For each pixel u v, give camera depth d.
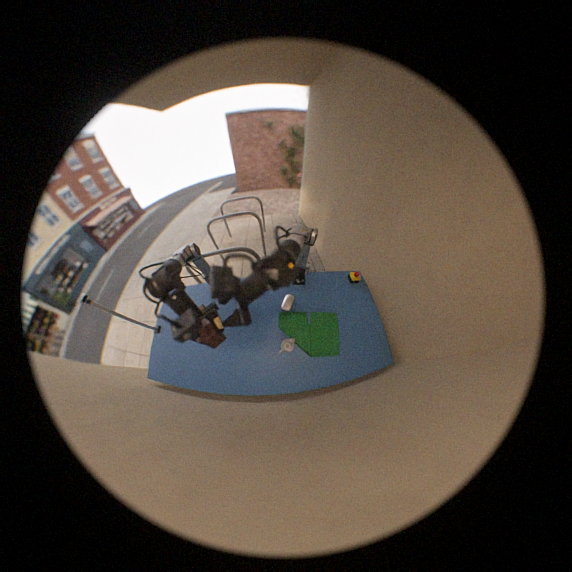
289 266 0.231
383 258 0.697
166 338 0.577
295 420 0.283
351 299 0.723
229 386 0.483
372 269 0.835
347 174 0.767
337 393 0.444
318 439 0.175
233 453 0.133
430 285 0.376
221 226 2.625
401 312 0.586
